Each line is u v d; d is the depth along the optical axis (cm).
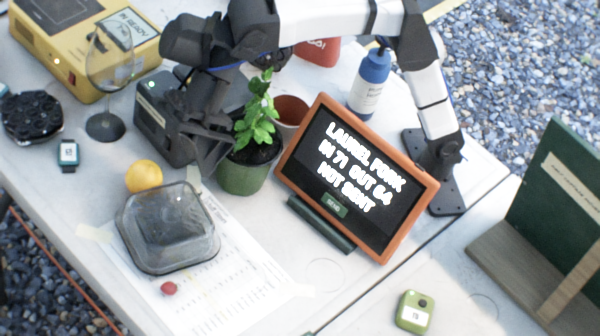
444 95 148.0
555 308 148.4
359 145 149.2
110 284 139.7
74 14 164.8
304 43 178.5
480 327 149.0
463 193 167.2
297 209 155.5
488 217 164.7
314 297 146.0
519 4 335.3
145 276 141.9
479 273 156.2
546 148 140.5
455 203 163.7
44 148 153.5
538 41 323.1
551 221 151.3
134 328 137.7
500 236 160.6
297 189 156.9
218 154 137.9
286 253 150.5
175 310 139.2
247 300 143.1
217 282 144.0
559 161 139.6
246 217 153.4
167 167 156.6
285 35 128.3
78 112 160.2
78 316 216.8
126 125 160.6
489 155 174.9
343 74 180.5
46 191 148.1
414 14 128.6
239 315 141.0
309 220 154.7
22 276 220.5
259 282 145.7
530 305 152.3
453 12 322.1
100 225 146.2
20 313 213.8
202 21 128.5
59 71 161.4
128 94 165.4
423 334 145.9
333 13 128.5
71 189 149.4
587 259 142.3
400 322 144.6
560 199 145.4
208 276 144.3
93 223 146.1
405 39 132.3
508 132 289.7
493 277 155.4
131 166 147.4
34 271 221.3
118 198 150.3
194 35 126.7
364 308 146.8
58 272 223.2
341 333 142.9
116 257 142.9
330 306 145.7
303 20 127.7
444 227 161.9
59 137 155.7
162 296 140.2
